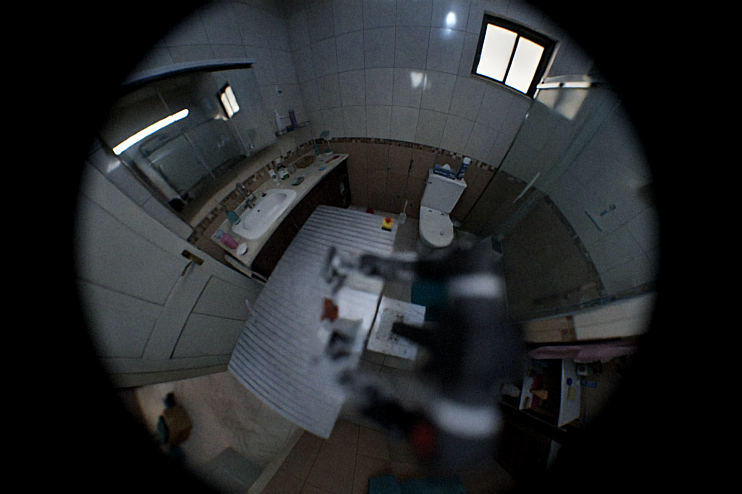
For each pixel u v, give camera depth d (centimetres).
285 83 59.7
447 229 117.3
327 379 40.8
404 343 65.7
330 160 121.5
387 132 102.5
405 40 31.6
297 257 75.8
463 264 19.7
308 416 28.5
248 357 41.0
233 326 72.6
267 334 49.6
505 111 46.1
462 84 46.4
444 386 10.4
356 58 49.2
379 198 178.8
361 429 51.4
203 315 48.2
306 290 64.3
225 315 66.7
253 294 94.9
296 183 98.2
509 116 47.1
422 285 131.9
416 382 78.7
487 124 61.8
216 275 58.8
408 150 111.8
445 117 73.5
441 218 125.5
